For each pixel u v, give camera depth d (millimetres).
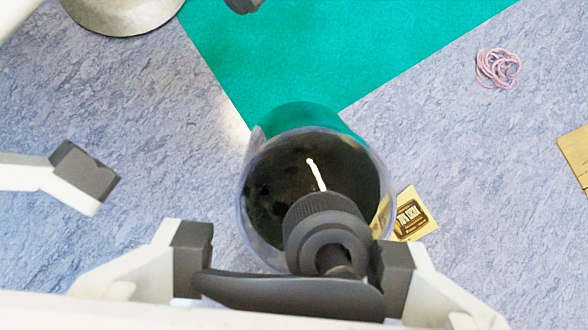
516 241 573
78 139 561
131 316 82
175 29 596
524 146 598
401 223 548
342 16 612
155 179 558
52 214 542
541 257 571
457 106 602
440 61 613
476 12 627
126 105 573
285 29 603
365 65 601
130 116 570
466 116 600
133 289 100
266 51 595
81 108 568
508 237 573
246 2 148
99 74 578
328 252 134
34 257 532
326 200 148
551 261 571
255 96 583
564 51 628
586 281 569
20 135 557
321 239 136
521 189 586
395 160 582
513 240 573
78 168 124
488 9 629
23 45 578
